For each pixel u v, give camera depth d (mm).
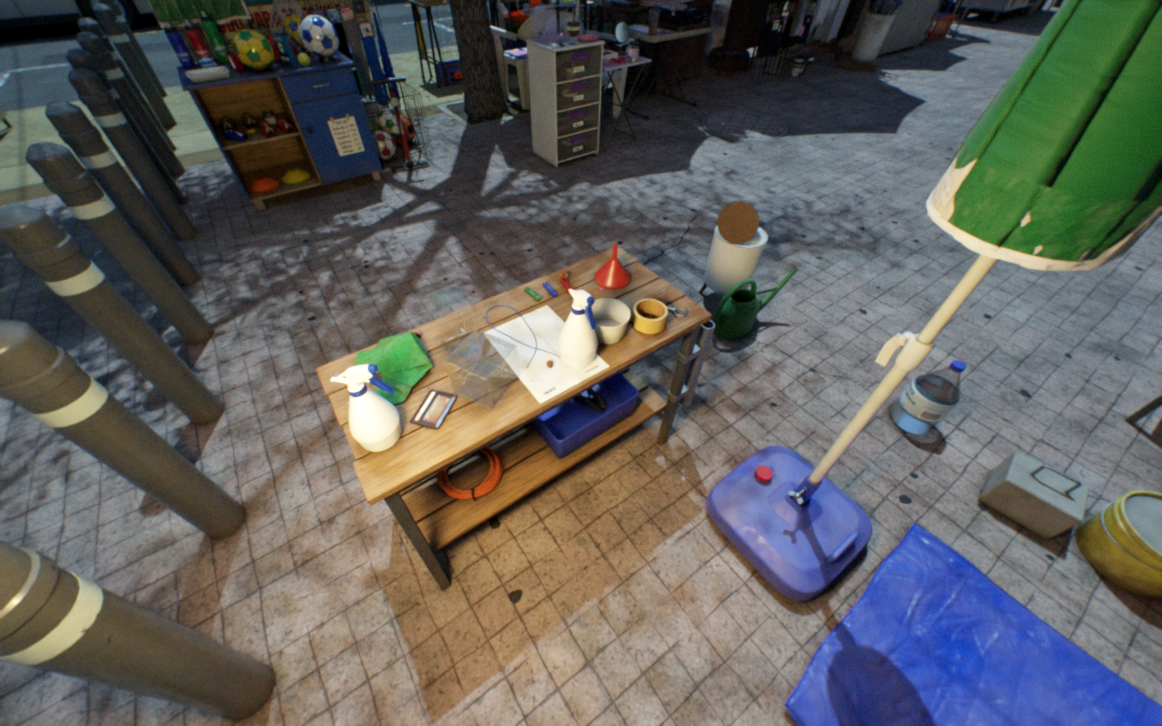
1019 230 634
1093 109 537
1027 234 630
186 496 1312
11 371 898
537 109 3434
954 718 1156
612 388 1679
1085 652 1257
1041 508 1441
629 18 4542
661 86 4826
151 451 1185
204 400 1772
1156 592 1323
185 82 2537
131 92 3080
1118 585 1378
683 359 1399
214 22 2934
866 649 1249
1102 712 1162
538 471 1458
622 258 1492
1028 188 605
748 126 4163
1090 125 545
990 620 1310
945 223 713
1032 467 1504
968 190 672
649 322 1204
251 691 1125
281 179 3198
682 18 3970
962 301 824
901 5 5472
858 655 1239
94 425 1050
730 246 2037
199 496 1348
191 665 939
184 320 2057
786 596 1338
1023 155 600
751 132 4056
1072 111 551
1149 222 594
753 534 1392
